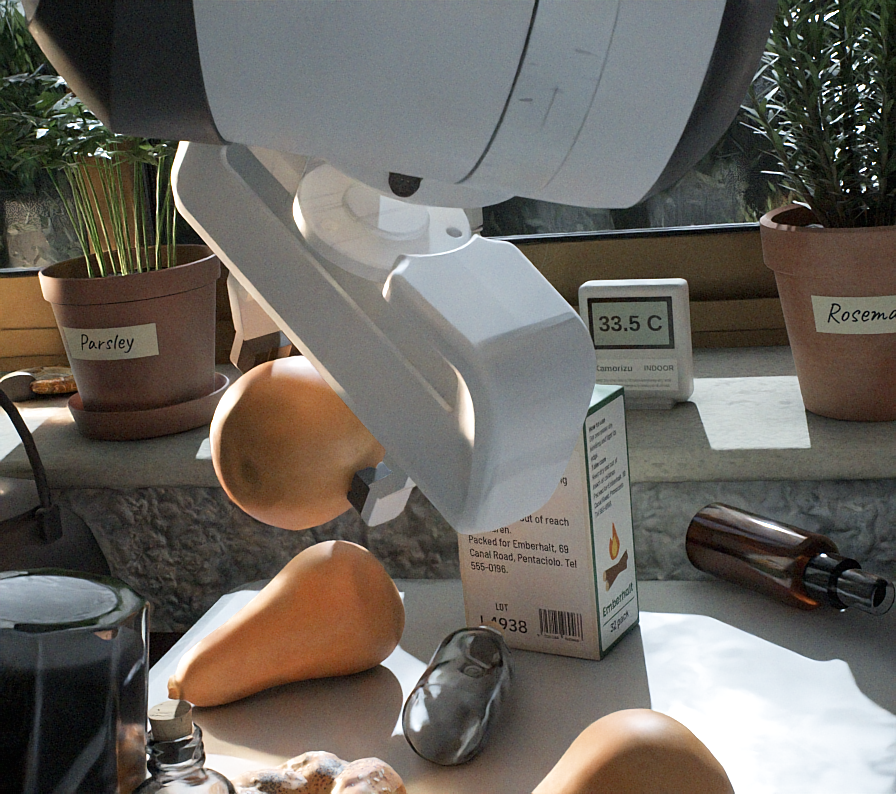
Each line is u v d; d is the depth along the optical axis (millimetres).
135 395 1052
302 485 589
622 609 804
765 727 701
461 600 879
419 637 835
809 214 999
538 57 357
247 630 769
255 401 594
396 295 510
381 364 544
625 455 798
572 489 765
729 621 816
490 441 503
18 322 1299
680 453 922
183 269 1036
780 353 1119
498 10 351
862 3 958
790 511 940
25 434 915
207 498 1038
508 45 354
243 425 595
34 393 1201
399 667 800
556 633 792
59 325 1063
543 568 786
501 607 805
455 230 555
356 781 631
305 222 534
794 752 677
